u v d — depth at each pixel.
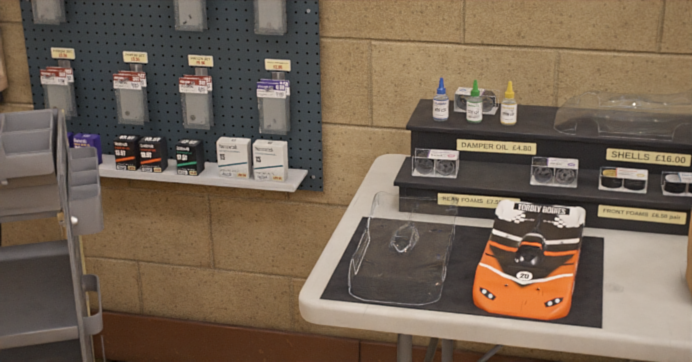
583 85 2.473
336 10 2.547
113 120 2.776
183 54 2.657
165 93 2.710
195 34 2.629
